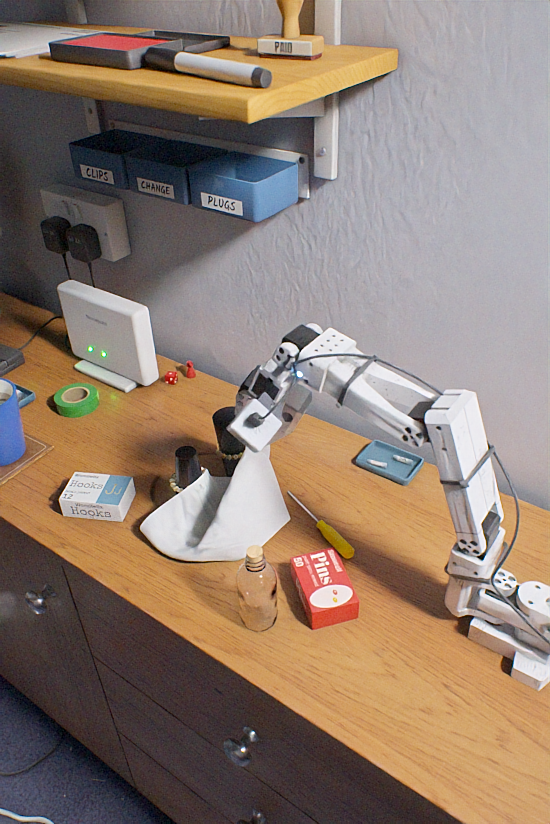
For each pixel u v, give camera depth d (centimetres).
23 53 67.5
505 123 63.1
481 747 58.1
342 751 59.7
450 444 54.9
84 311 100.8
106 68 61.2
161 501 83.3
